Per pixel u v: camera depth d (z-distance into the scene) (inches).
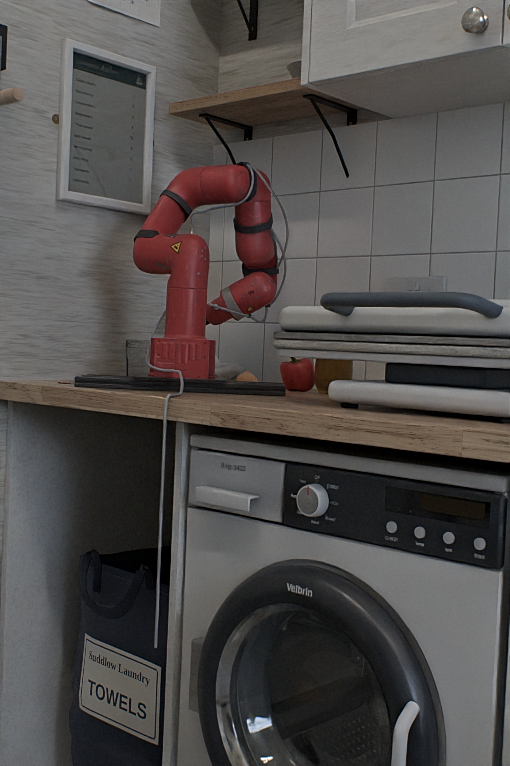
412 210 79.46
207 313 82.58
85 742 78.49
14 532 79.56
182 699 65.63
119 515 87.81
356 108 83.16
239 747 60.76
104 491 86.35
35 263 80.53
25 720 81.43
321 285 85.85
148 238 75.99
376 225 81.87
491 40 61.04
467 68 65.63
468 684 50.92
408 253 79.70
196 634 64.74
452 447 49.38
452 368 57.95
